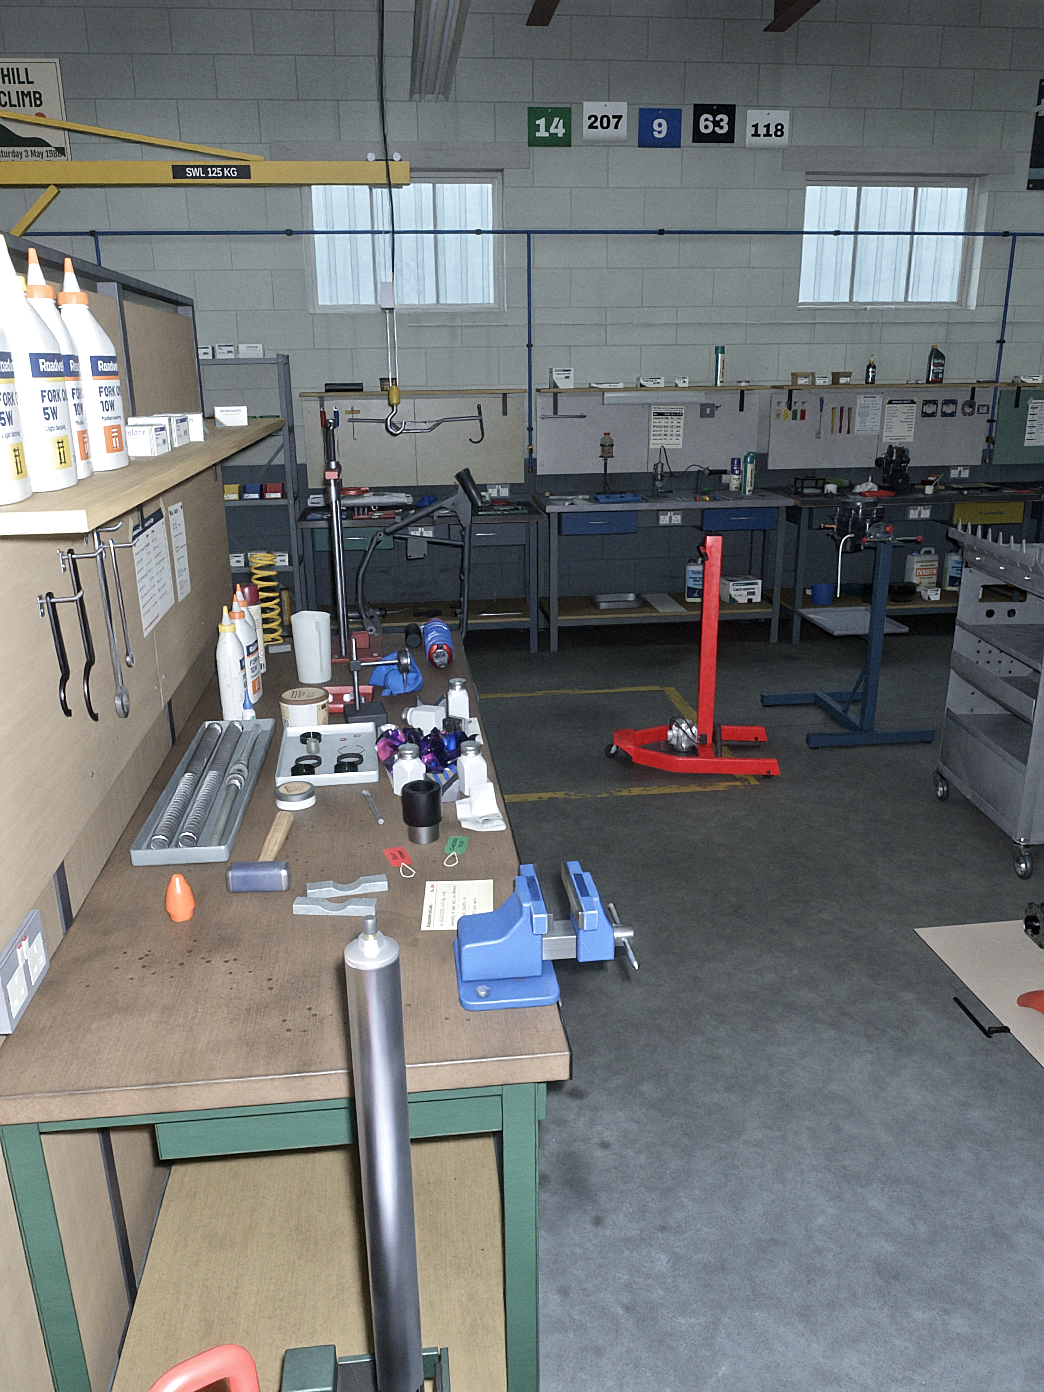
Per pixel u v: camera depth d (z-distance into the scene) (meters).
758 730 4.753
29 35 5.593
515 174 6.083
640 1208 2.155
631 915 3.312
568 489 6.698
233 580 6.640
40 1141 1.221
